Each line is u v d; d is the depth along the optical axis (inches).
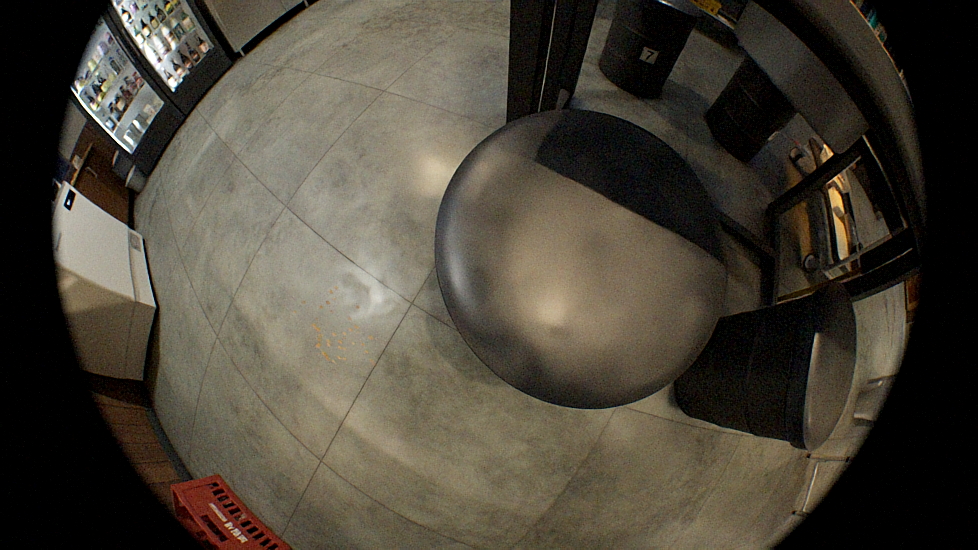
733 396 11.93
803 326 7.95
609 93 37.24
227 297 24.60
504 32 45.03
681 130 34.42
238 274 26.07
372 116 35.93
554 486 16.85
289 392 20.45
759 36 8.22
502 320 8.31
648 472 16.21
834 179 19.07
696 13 21.71
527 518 15.05
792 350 8.09
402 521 14.49
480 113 35.23
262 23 53.78
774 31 6.80
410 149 32.97
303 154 33.73
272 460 15.81
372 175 31.54
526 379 7.64
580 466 17.71
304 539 9.85
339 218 29.23
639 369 7.35
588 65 40.35
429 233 28.29
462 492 16.82
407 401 21.17
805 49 5.18
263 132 36.88
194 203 31.40
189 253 27.11
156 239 28.20
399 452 18.70
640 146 11.03
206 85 48.31
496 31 45.25
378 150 33.14
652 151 10.94
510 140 11.18
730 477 12.61
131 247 21.01
